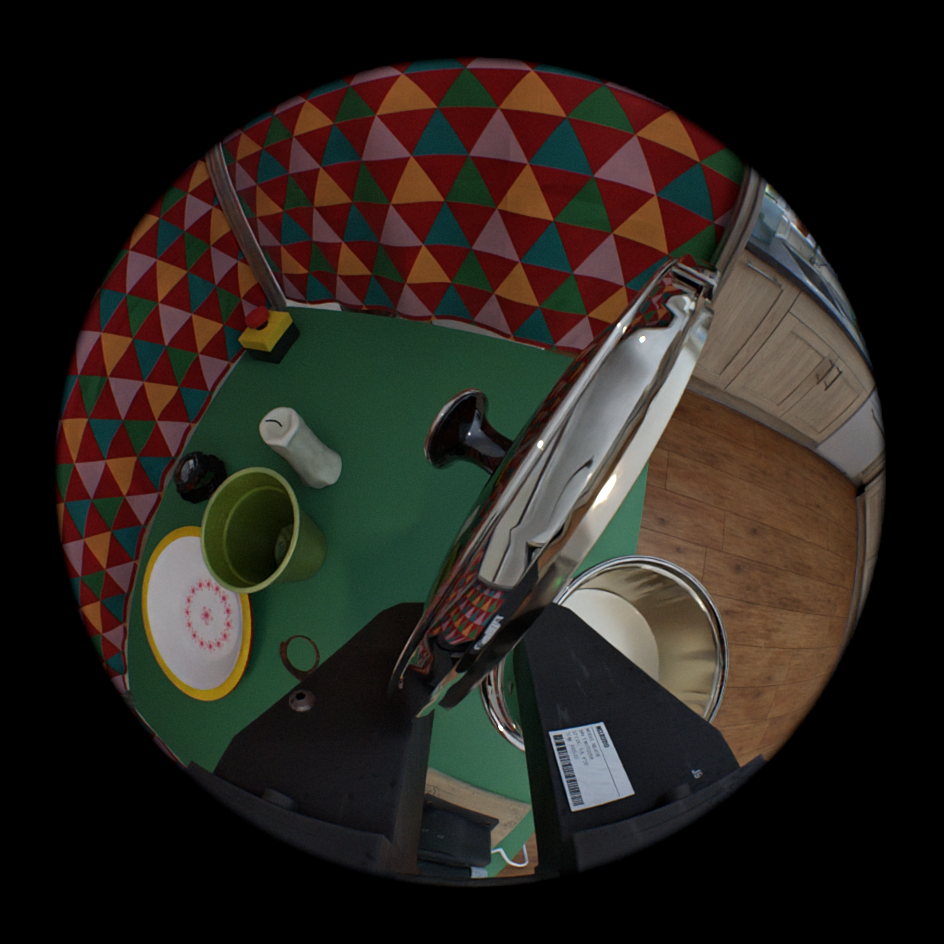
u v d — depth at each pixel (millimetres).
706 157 136
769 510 1214
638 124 143
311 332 493
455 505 377
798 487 1249
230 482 275
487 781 258
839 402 885
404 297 450
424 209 315
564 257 319
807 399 1024
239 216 324
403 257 381
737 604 1069
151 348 302
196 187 217
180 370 371
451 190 287
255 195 302
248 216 347
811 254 639
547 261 331
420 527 369
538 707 54
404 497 382
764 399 1197
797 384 1010
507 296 400
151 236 195
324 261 427
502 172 248
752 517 1208
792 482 1262
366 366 458
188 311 342
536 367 449
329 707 53
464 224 326
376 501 381
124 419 288
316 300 512
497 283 390
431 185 284
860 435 868
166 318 309
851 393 777
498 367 450
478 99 169
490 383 440
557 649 72
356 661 68
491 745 276
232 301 423
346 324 495
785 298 726
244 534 309
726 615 1057
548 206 267
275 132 197
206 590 332
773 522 1191
